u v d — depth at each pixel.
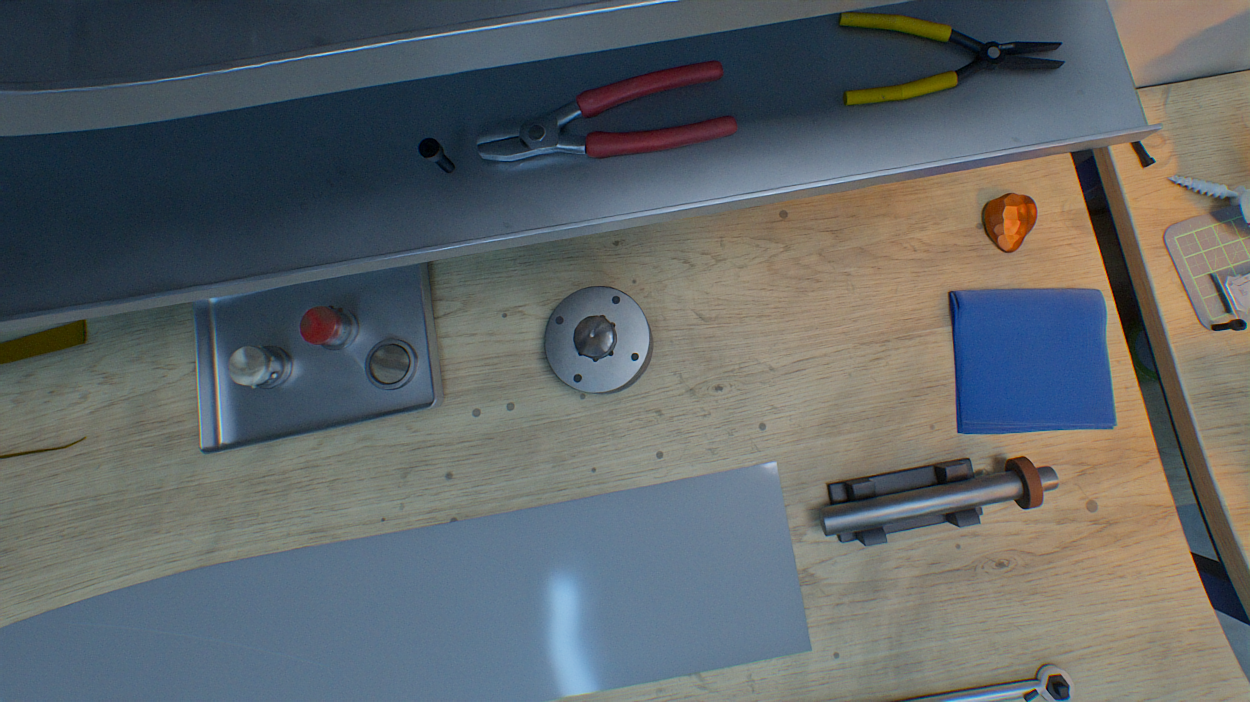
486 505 0.761
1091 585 0.747
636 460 0.772
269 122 0.474
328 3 0.229
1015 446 0.779
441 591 0.741
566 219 0.461
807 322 0.807
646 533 0.755
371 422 0.779
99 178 0.465
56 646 0.732
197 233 0.457
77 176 0.465
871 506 0.712
